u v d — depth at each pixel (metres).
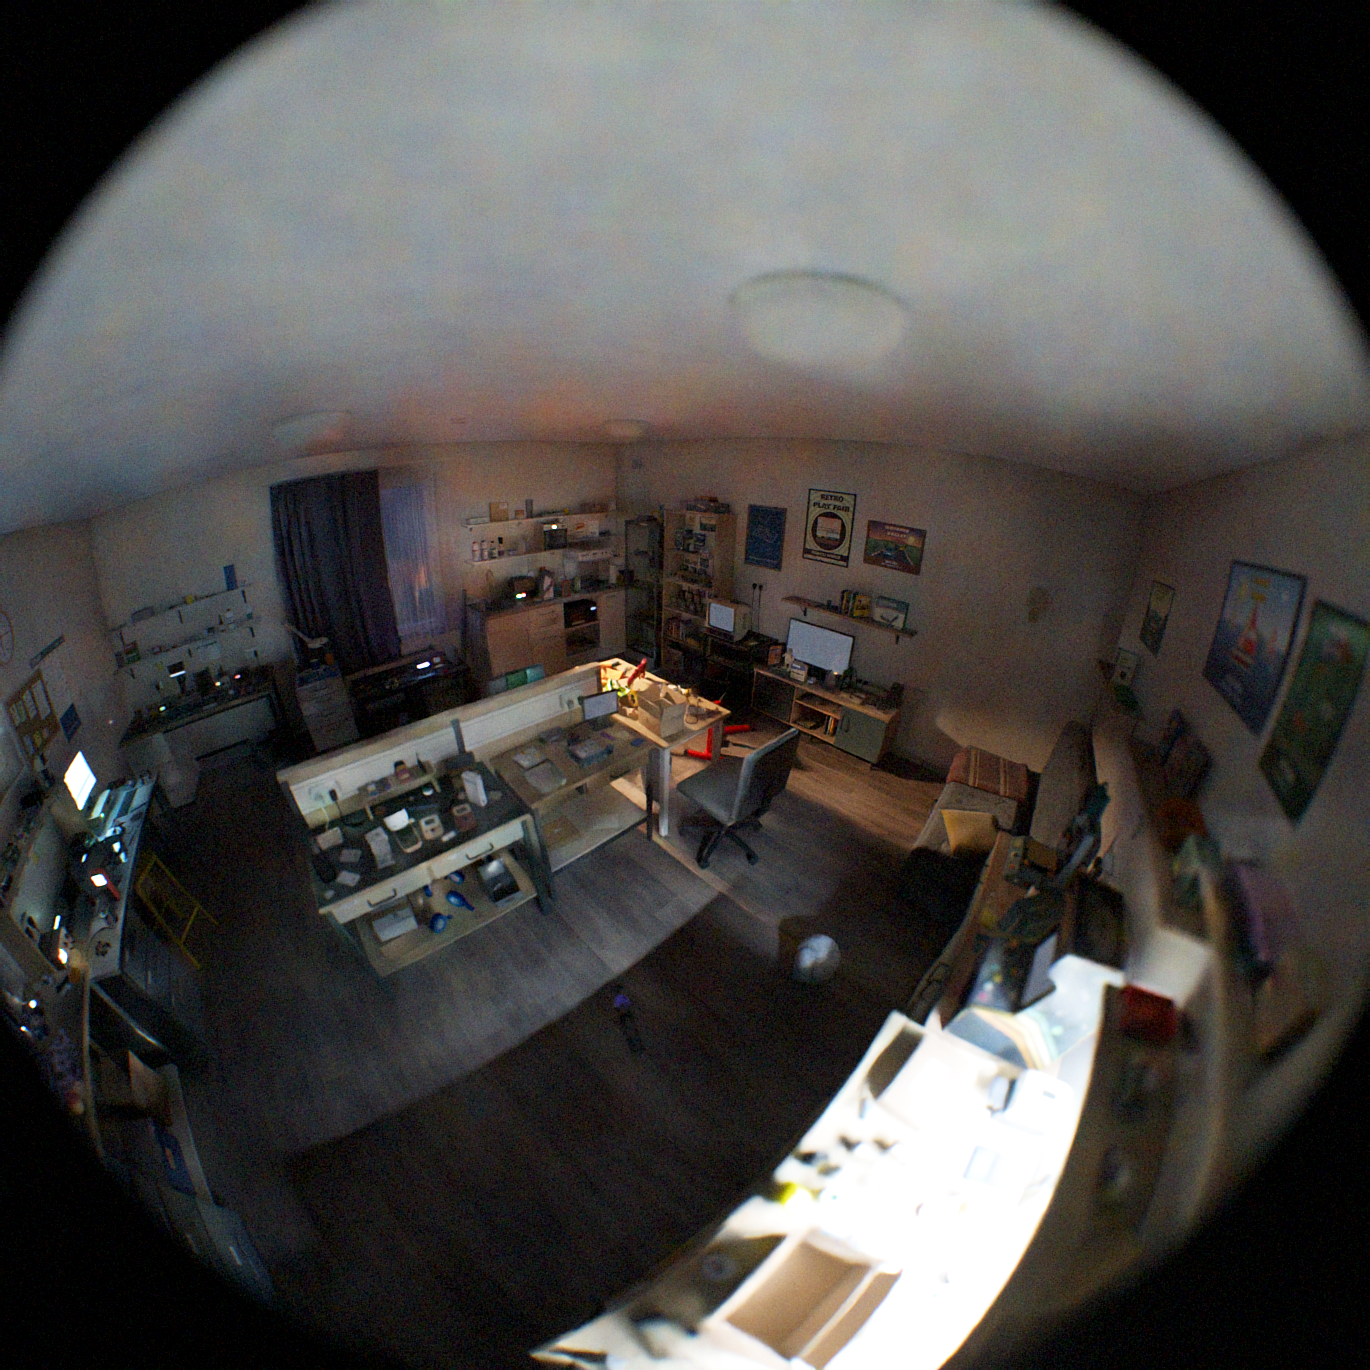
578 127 0.245
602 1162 1.004
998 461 2.432
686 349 1.225
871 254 0.507
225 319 0.384
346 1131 0.818
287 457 2.433
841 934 2.060
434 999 1.554
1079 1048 0.653
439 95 0.139
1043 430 1.347
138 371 0.324
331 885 1.277
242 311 0.394
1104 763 1.755
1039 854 1.382
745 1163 1.017
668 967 1.897
